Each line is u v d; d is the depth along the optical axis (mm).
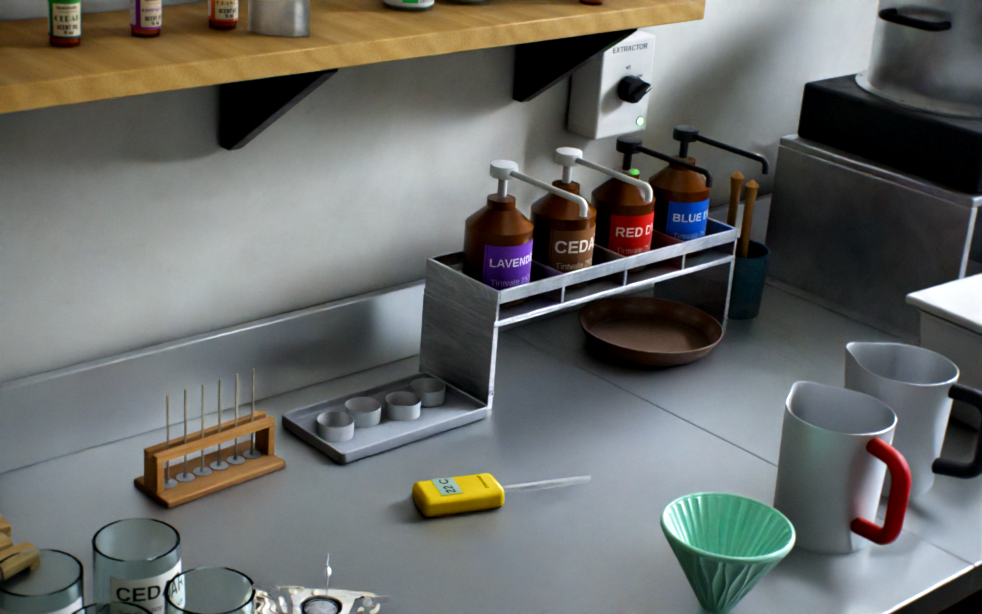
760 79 2194
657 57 2040
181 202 1630
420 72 1785
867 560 1533
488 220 1756
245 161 1666
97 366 1606
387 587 1431
